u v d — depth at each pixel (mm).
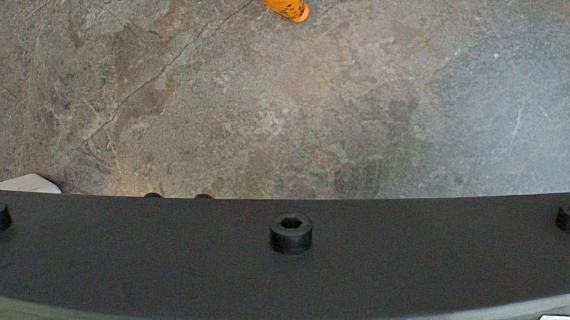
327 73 322
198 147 352
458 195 315
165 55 347
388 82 314
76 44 364
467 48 297
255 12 326
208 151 351
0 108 397
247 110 339
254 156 344
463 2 292
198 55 341
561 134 289
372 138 323
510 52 290
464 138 308
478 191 311
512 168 303
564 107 286
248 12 327
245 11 328
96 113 369
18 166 402
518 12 283
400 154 320
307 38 321
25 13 373
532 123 294
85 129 374
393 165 322
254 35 329
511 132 299
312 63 323
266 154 341
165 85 350
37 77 379
